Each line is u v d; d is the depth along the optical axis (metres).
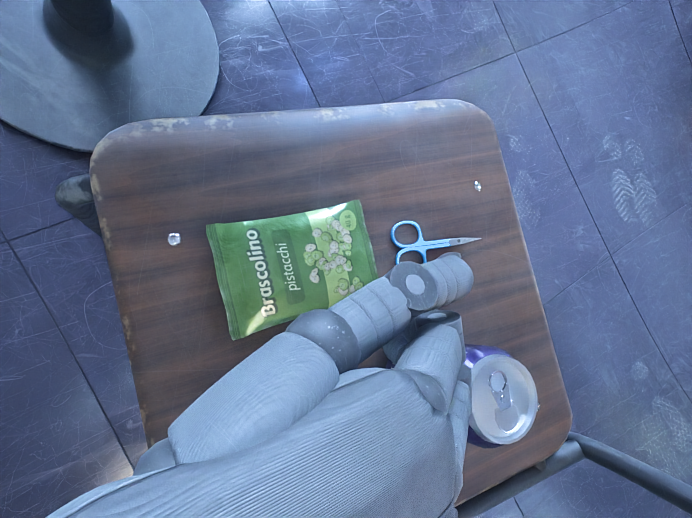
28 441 0.646
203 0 0.835
